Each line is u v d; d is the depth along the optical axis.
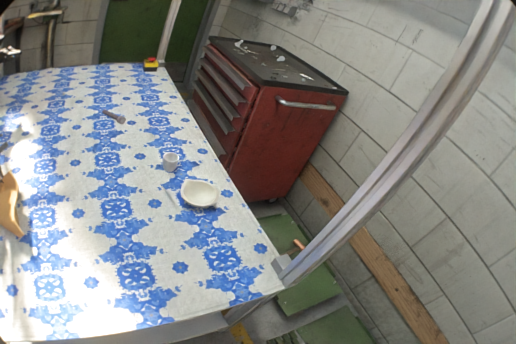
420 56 0.917
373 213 0.428
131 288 0.495
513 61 0.575
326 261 1.557
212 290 0.558
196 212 0.714
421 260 1.032
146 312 0.465
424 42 0.880
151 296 0.498
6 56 0.594
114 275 0.502
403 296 1.086
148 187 0.724
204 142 0.956
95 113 0.896
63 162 0.676
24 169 0.597
